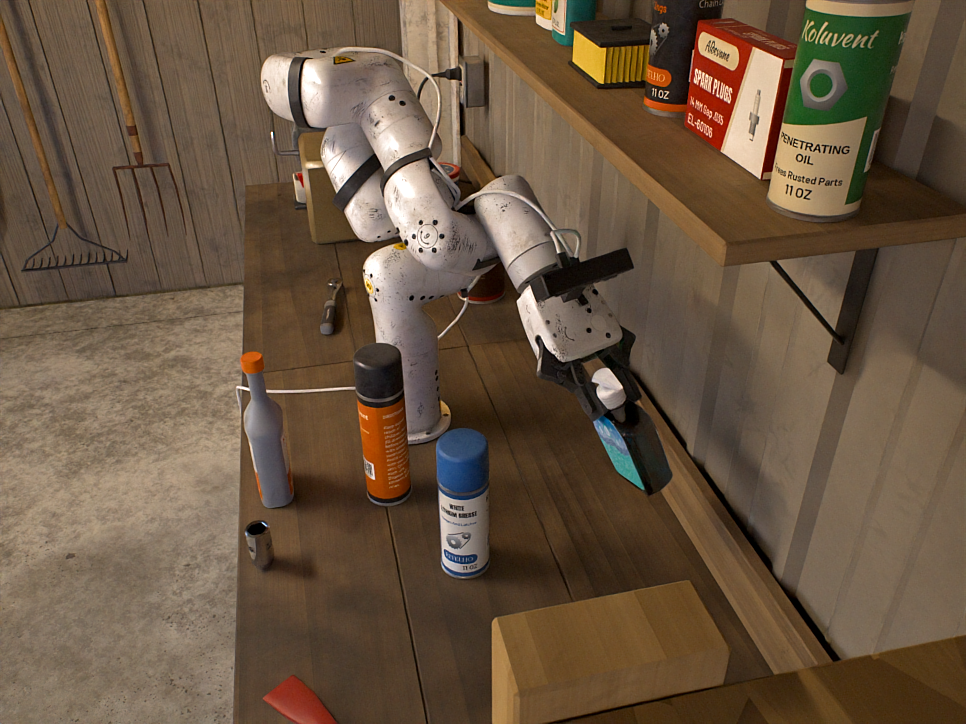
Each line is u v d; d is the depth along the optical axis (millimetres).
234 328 3405
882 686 334
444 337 1575
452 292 1232
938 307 674
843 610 864
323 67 1040
